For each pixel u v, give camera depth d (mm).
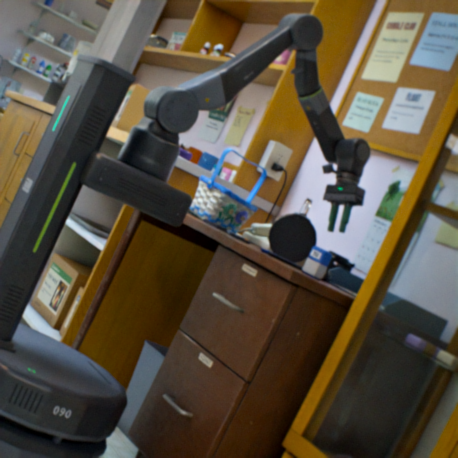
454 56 2721
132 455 2753
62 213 2210
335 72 3233
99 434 2244
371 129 2974
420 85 2824
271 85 3635
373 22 3196
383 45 3071
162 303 3235
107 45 2171
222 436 2164
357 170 2434
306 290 2139
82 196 3740
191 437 2246
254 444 2207
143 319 3225
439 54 2789
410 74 2888
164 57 4298
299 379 2203
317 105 2436
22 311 2255
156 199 2245
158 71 4715
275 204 3119
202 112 4116
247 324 2218
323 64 3206
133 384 2965
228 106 3915
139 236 3133
